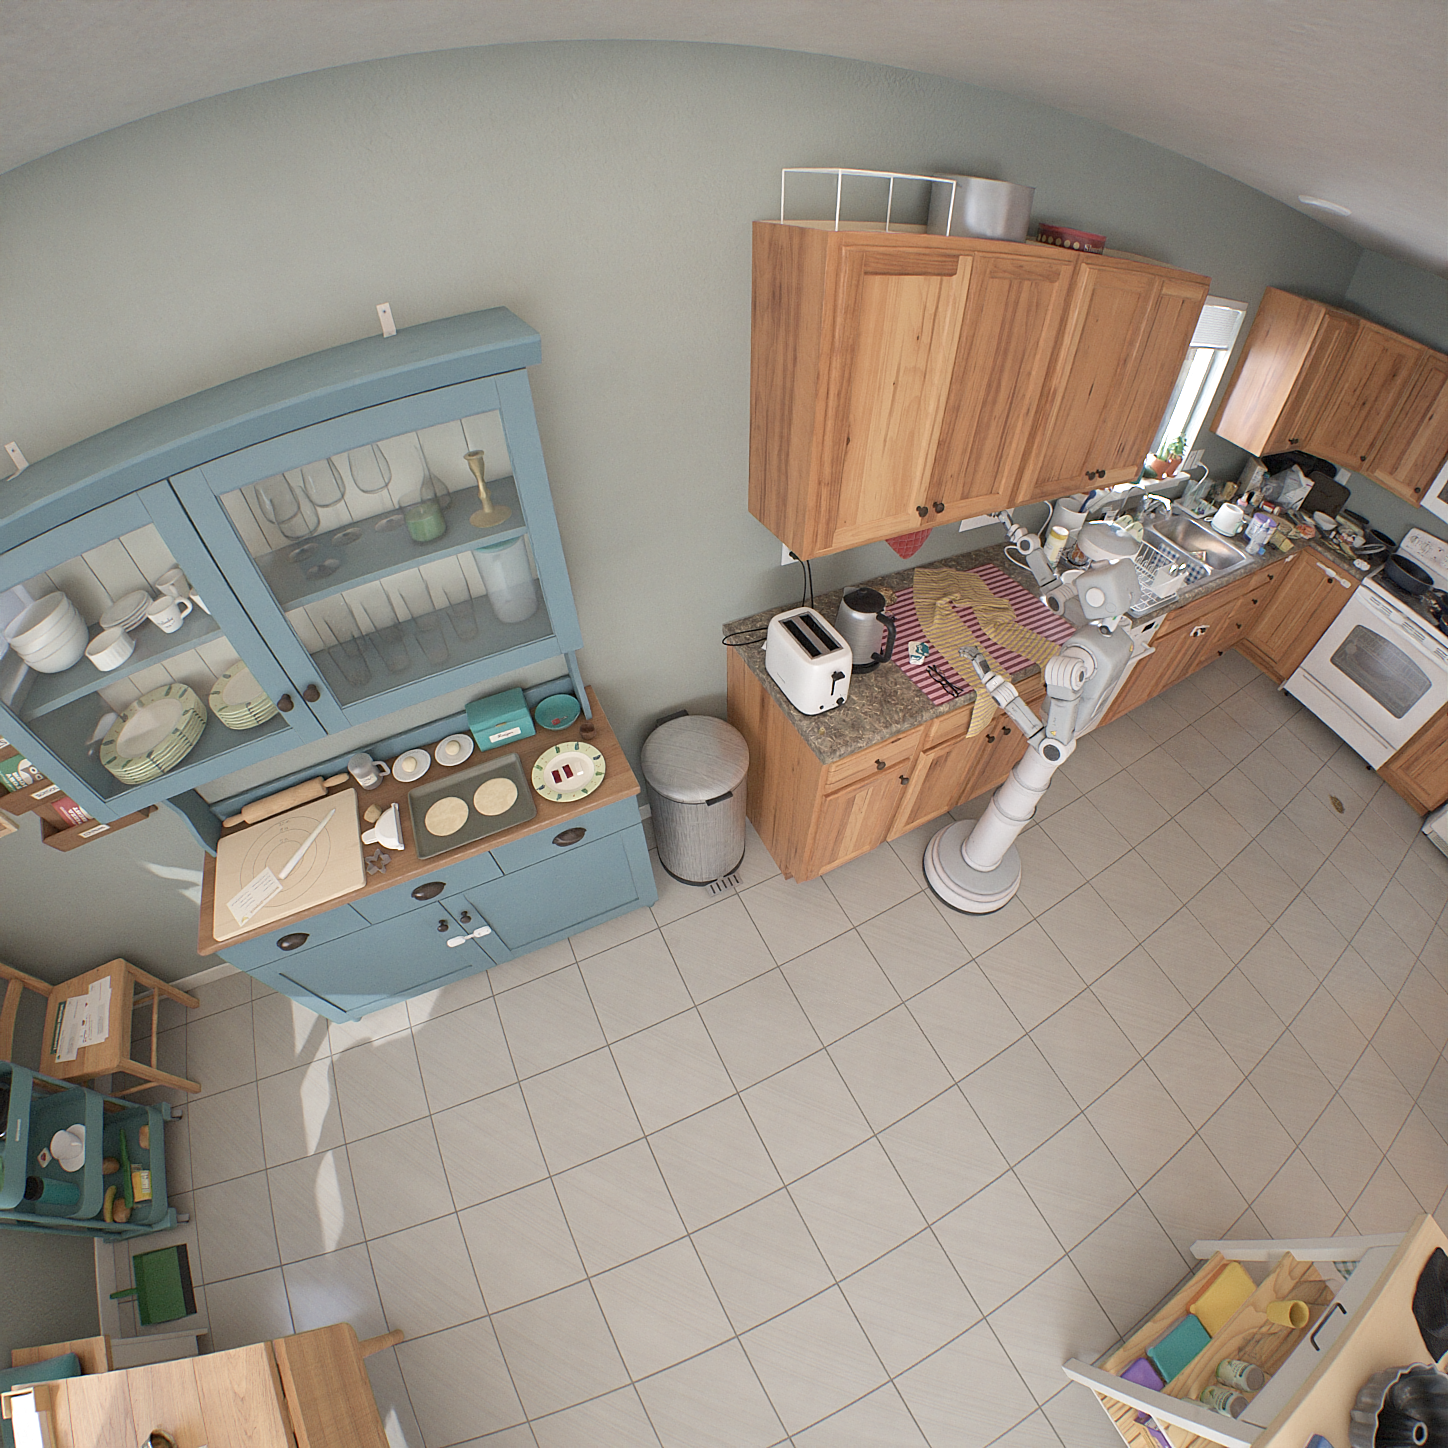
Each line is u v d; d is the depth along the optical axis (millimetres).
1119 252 1490
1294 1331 843
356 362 817
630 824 1743
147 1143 1414
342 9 415
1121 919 2147
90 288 647
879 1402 1173
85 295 649
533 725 1716
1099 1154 1587
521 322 898
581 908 1985
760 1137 1716
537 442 978
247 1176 1526
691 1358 1280
